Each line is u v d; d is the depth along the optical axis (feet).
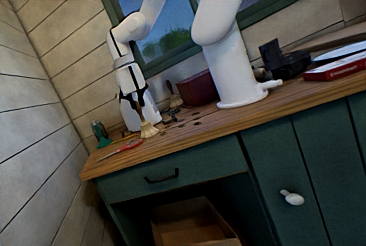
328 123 1.255
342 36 1.779
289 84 1.496
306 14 2.288
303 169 1.379
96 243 2.594
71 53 3.355
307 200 1.433
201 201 2.993
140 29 1.558
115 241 3.235
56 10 3.205
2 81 2.163
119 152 2.005
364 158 1.252
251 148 1.443
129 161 1.720
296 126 1.314
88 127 3.711
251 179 1.575
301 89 1.309
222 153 1.518
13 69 2.504
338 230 1.433
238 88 1.554
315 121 1.273
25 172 1.872
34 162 2.076
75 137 3.583
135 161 1.701
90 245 2.426
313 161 1.347
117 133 3.045
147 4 1.714
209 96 2.126
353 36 1.672
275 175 1.449
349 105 1.197
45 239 1.738
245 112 1.402
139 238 2.670
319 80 1.290
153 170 1.754
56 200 2.156
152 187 1.813
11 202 1.559
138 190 1.872
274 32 2.429
